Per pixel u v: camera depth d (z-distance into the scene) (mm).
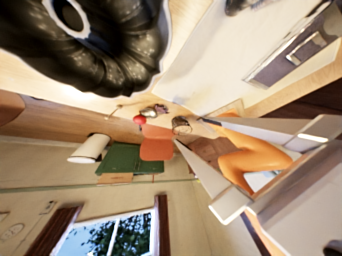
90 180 1360
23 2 121
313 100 745
